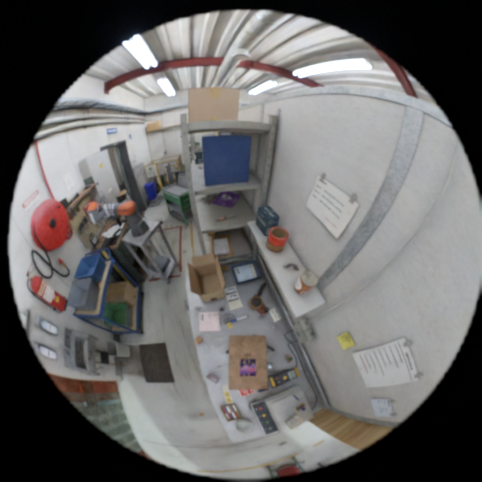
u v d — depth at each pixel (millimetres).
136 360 1021
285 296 552
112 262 1100
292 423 279
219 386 566
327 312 495
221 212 1170
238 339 809
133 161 2345
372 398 154
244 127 541
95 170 986
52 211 376
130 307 1352
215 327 864
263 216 742
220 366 671
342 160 326
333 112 261
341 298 443
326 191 433
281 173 685
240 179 847
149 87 1339
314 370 606
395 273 229
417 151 94
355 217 346
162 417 526
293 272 635
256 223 854
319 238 533
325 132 336
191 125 460
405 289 193
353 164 294
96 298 752
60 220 502
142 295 1709
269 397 506
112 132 1232
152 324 1444
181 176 3084
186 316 1617
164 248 2403
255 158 940
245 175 835
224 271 1202
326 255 508
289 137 524
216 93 410
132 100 1389
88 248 1059
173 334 1413
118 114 1163
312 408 402
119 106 955
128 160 2154
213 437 449
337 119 265
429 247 127
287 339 811
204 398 881
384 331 238
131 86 893
